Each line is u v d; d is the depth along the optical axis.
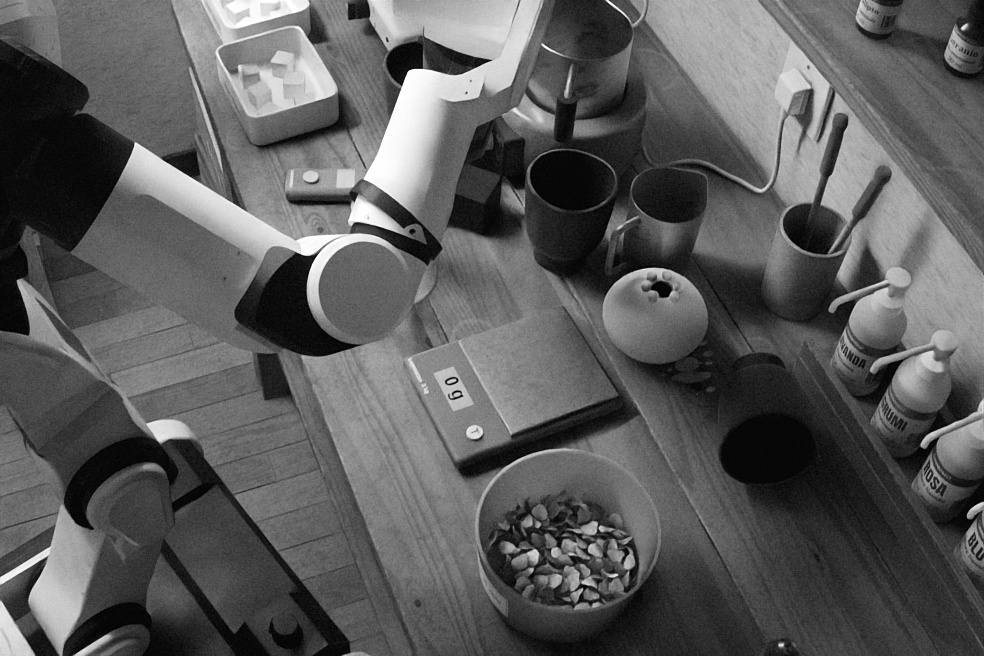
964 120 0.905
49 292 2.235
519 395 1.210
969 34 0.905
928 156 0.876
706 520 1.160
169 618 1.822
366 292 0.861
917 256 1.208
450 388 1.217
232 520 1.909
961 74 0.933
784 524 1.161
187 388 2.292
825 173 1.229
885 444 1.167
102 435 1.384
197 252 0.826
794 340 1.301
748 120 1.457
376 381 1.243
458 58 0.992
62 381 1.236
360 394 1.232
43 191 0.779
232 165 1.424
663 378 1.262
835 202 1.327
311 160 1.434
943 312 1.190
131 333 2.365
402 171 0.905
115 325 2.375
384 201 0.899
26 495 2.129
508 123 1.382
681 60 1.574
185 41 1.566
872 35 0.955
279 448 2.221
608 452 1.203
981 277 1.117
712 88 1.518
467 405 1.206
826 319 1.321
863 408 1.212
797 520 1.164
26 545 1.882
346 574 2.072
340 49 1.562
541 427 1.194
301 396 2.099
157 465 1.442
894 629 1.094
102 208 0.794
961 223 0.839
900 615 1.103
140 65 2.362
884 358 1.054
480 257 1.352
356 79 1.527
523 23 0.918
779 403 1.120
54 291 2.421
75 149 0.784
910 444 1.155
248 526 1.904
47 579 1.646
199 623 1.821
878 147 1.220
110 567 1.575
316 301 0.846
